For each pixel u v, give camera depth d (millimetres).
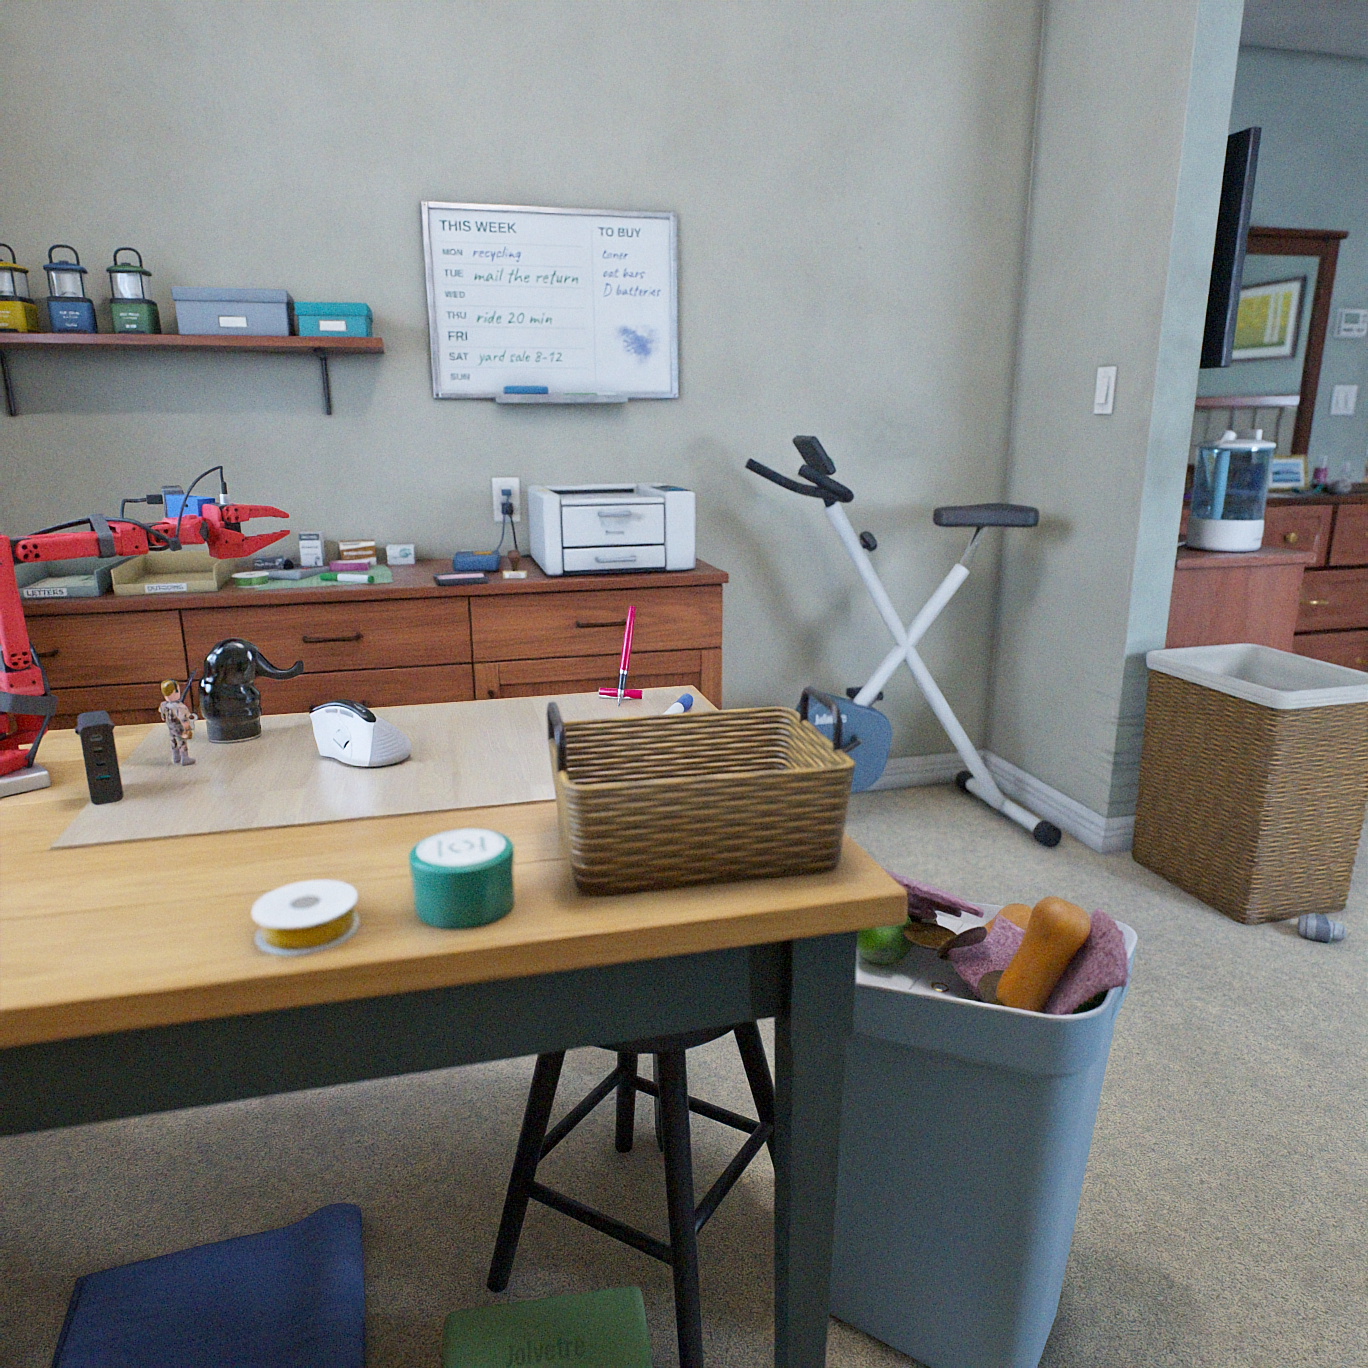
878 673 2701
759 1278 1357
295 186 2355
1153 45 2306
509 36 2386
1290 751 2178
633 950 780
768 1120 1376
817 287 2718
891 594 3005
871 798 3074
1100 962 1006
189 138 2279
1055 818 2862
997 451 2973
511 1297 1330
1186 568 2568
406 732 1255
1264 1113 1673
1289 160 3819
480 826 969
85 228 2274
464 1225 1449
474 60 2381
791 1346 979
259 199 2344
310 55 2297
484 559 2378
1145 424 2418
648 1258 1390
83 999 684
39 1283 1355
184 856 906
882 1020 1119
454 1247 1411
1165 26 2267
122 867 884
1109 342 2522
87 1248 1412
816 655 2994
